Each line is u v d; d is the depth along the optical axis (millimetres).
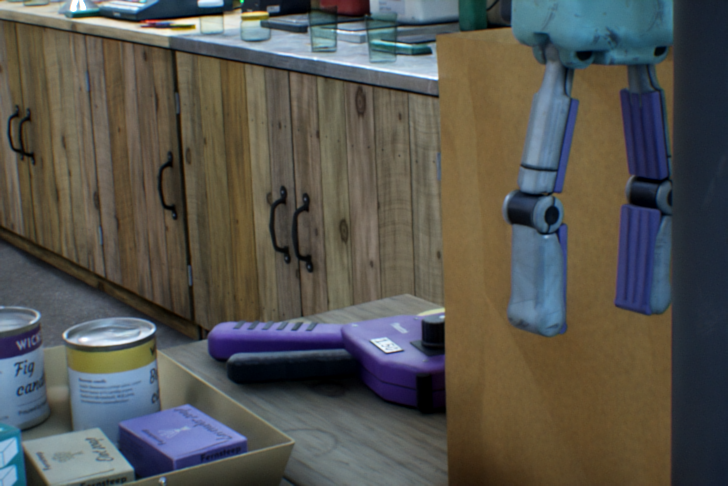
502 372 909
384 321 1246
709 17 280
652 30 471
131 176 4421
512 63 850
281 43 3728
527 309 478
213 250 4036
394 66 3216
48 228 5089
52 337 4462
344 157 3384
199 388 1119
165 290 4348
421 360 1144
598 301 828
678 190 298
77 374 1070
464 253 919
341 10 4091
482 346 920
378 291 3356
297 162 3570
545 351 872
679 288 302
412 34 3727
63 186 4906
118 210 4546
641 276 506
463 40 884
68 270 5170
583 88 806
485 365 921
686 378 302
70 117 4753
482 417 933
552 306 476
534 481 902
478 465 945
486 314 912
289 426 1116
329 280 3533
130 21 4457
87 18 4609
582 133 813
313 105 3463
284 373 1189
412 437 1084
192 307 4232
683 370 303
